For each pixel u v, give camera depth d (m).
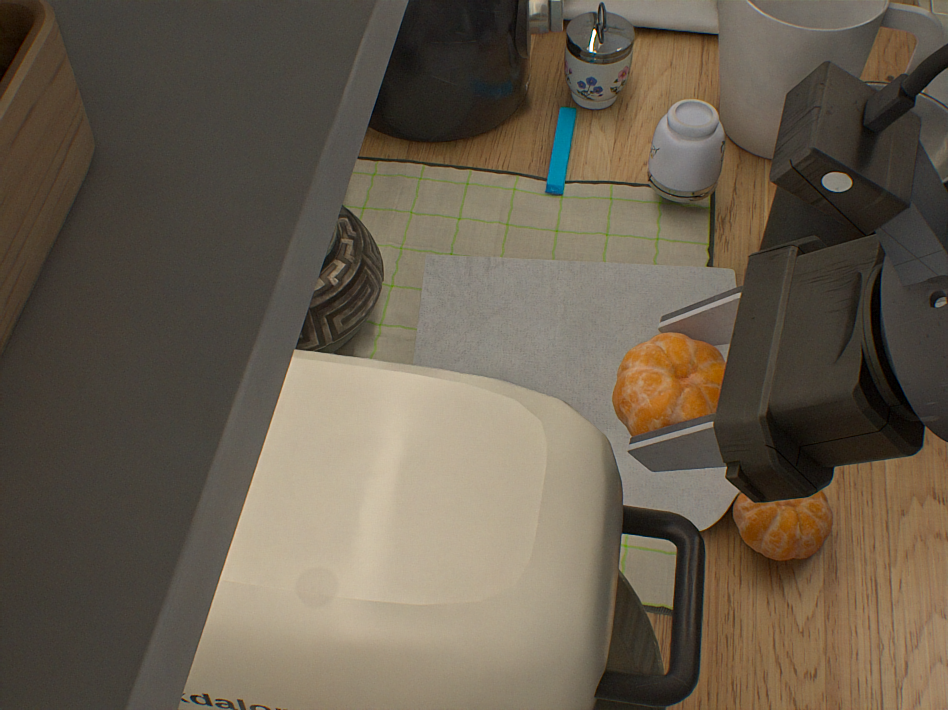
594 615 0.399
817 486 0.502
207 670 0.410
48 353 0.179
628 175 1.010
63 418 0.172
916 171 0.414
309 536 0.400
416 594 0.387
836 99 0.404
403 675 0.391
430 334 0.902
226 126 0.210
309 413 0.431
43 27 0.179
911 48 1.112
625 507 0.471
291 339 0.198
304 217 0.197
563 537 0.403
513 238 0.965
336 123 0.211
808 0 1.011
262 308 0.184
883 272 0.458
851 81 0.411
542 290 0.929
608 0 1.128
